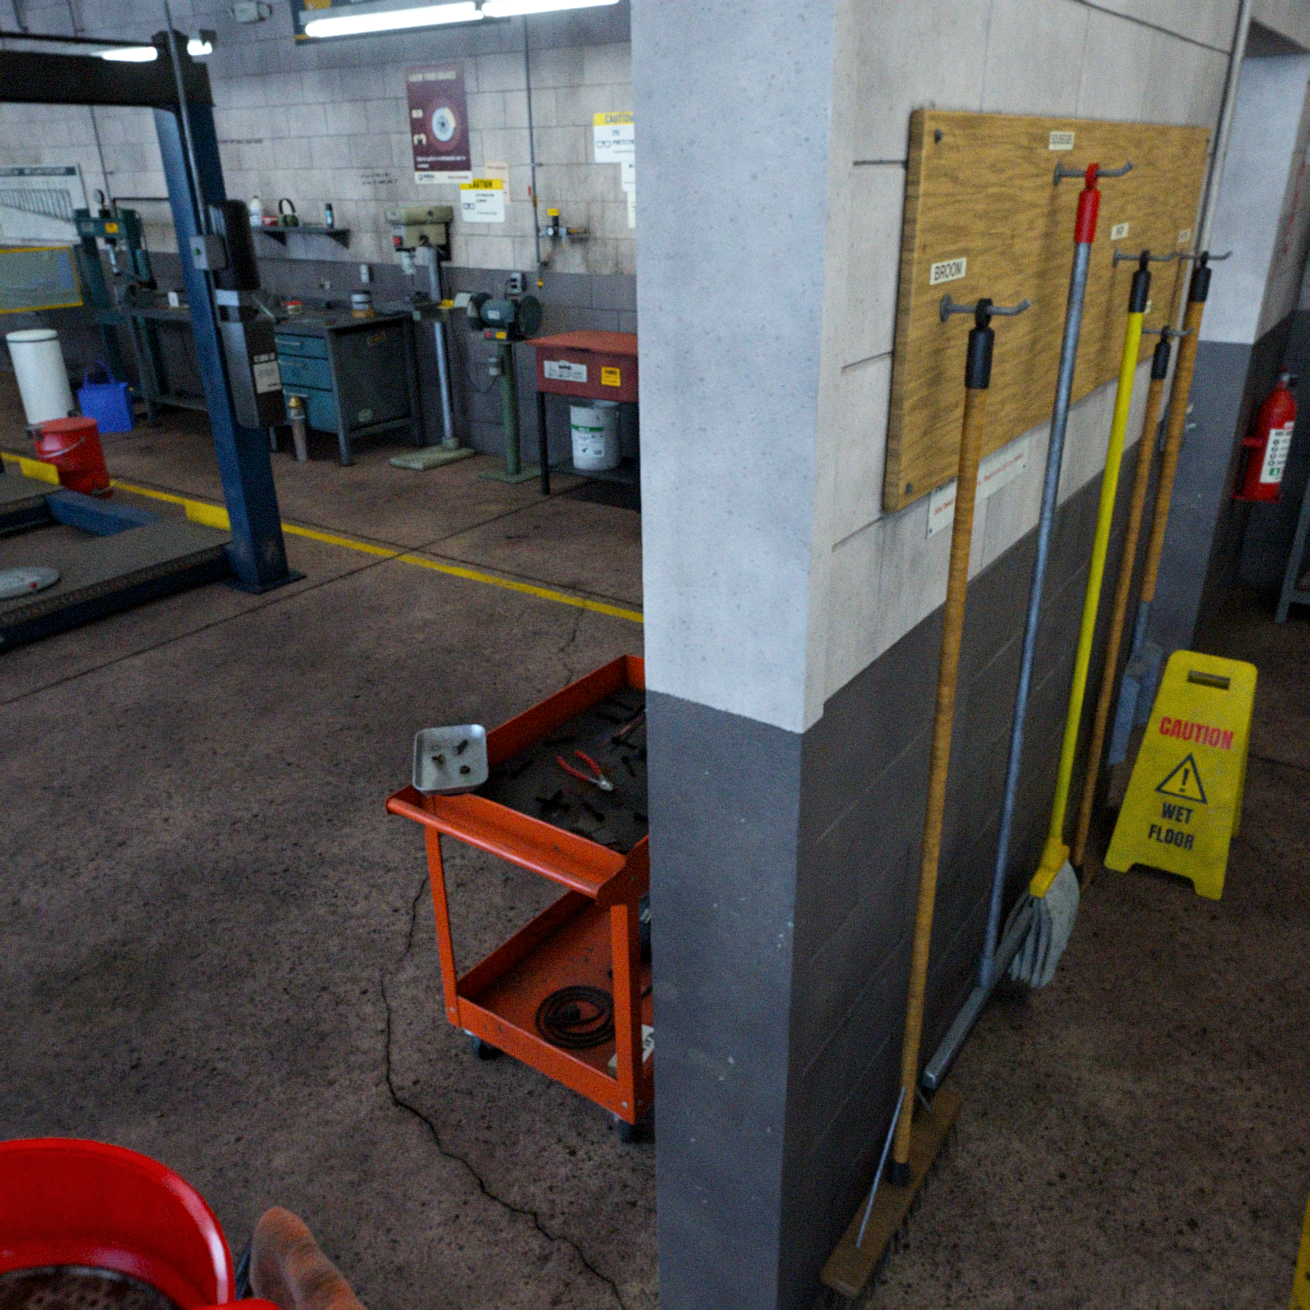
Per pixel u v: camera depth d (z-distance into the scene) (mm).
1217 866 2887
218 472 7161
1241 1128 2222
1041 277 1575
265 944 2799
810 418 1107
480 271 6947
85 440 6446
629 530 5892
